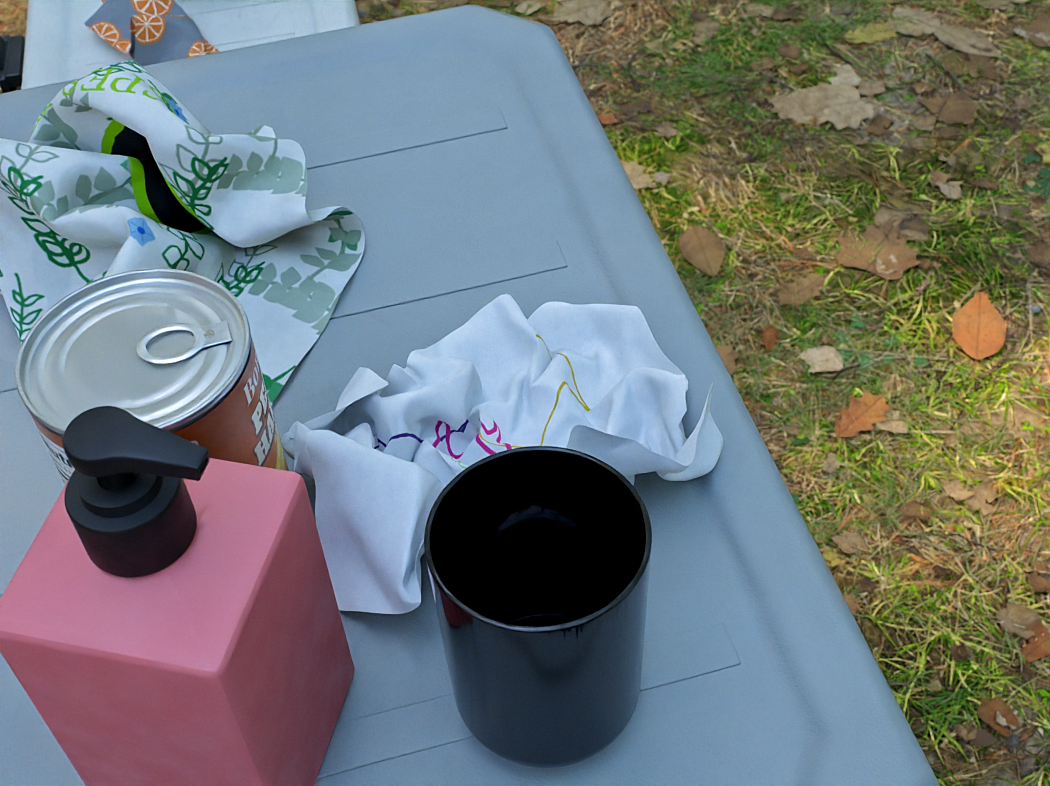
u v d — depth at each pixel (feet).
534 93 2.532
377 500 1.777
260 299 2.208
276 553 1.396
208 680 1.302
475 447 1.926
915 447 3.911
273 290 2.210
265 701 1.429
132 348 1.649
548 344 2.117
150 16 3.511
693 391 2.024
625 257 2.223
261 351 2.118
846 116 4.922
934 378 4.077
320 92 2.600
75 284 2.202
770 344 4.204
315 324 2.172
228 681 1.319
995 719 3.334
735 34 5.307
